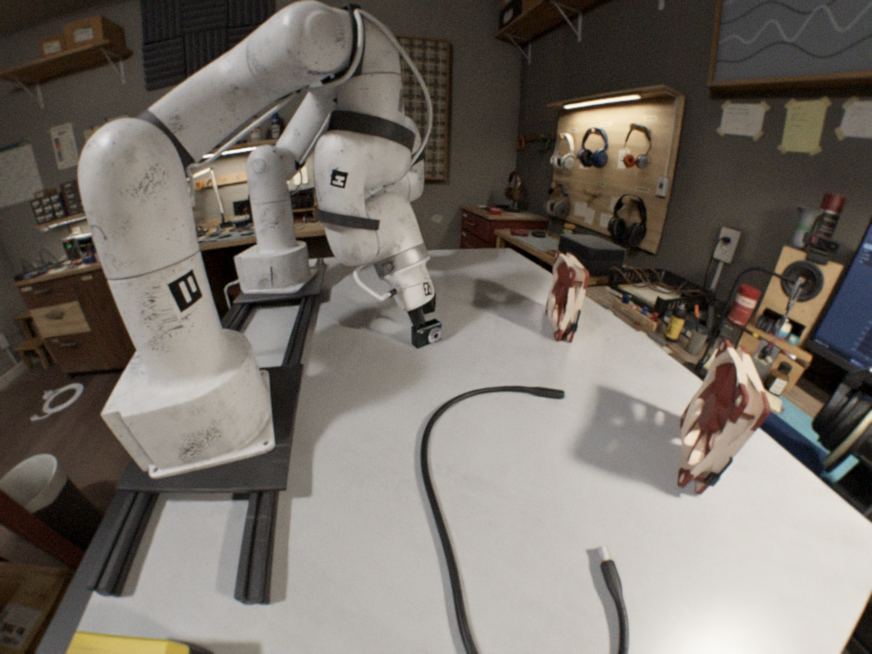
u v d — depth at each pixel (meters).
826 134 0.401
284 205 0.524
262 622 0.139
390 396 0.357
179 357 0.196
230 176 1.671
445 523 0.220
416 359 0.424
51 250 1.429
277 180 0.491
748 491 0.202
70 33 0.789
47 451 0.918
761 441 0.252
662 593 0.147
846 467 0.268
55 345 1.265
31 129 1.030
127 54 1.074
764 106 0.531
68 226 1.413
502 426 0.316
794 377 0.448
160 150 0.144
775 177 0.566
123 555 0.142
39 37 0.808
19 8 0.629
